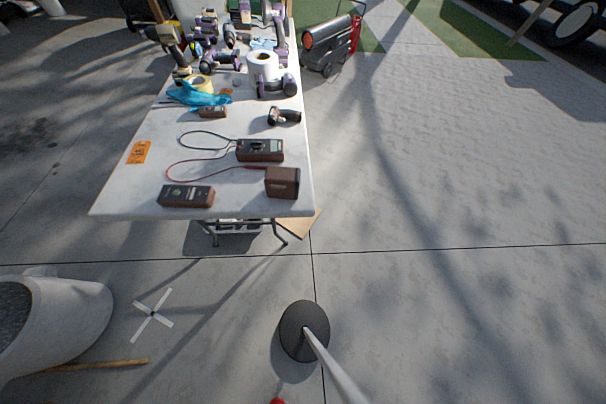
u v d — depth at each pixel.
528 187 1.645
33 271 0.815
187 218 0.532
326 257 1.214
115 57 2.373
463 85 2.558
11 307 0.821
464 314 1.090
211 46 1.052
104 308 0.927
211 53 0.886
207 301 1.044
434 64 2.853
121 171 0.571
